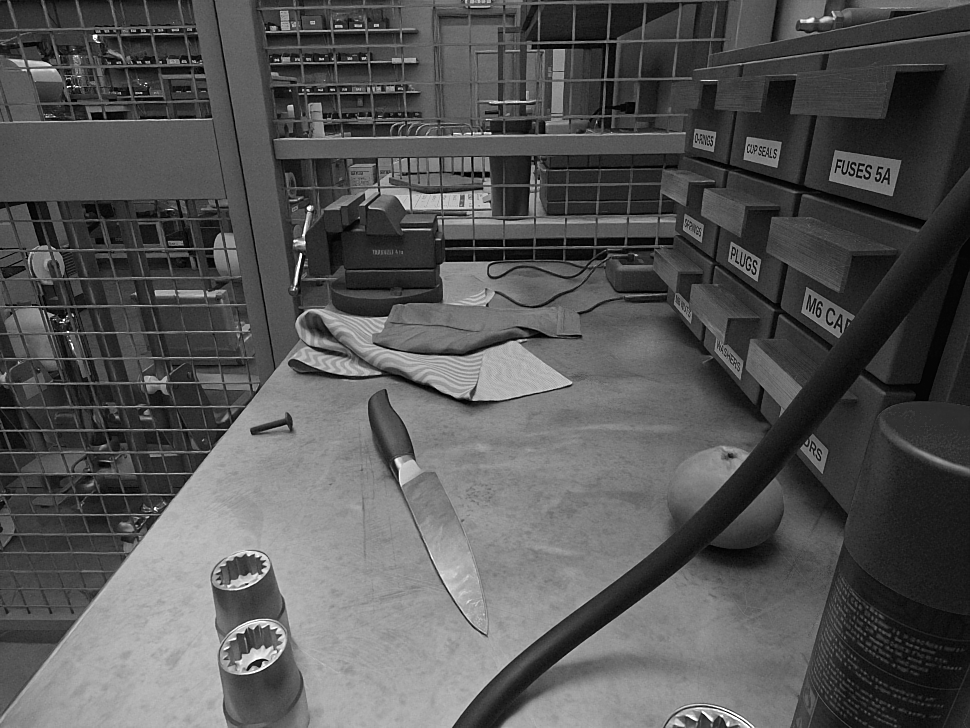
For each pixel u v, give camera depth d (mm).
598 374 551
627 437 448
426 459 425
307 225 758
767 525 315
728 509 236
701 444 438
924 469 154
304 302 3692
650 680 262
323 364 566
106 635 289
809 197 379
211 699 257
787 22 826
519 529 355
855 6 671
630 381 536
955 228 177
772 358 380
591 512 368
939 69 264
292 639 285
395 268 718
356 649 279
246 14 846
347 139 919
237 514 372
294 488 396
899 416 172
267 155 921
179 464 1728
